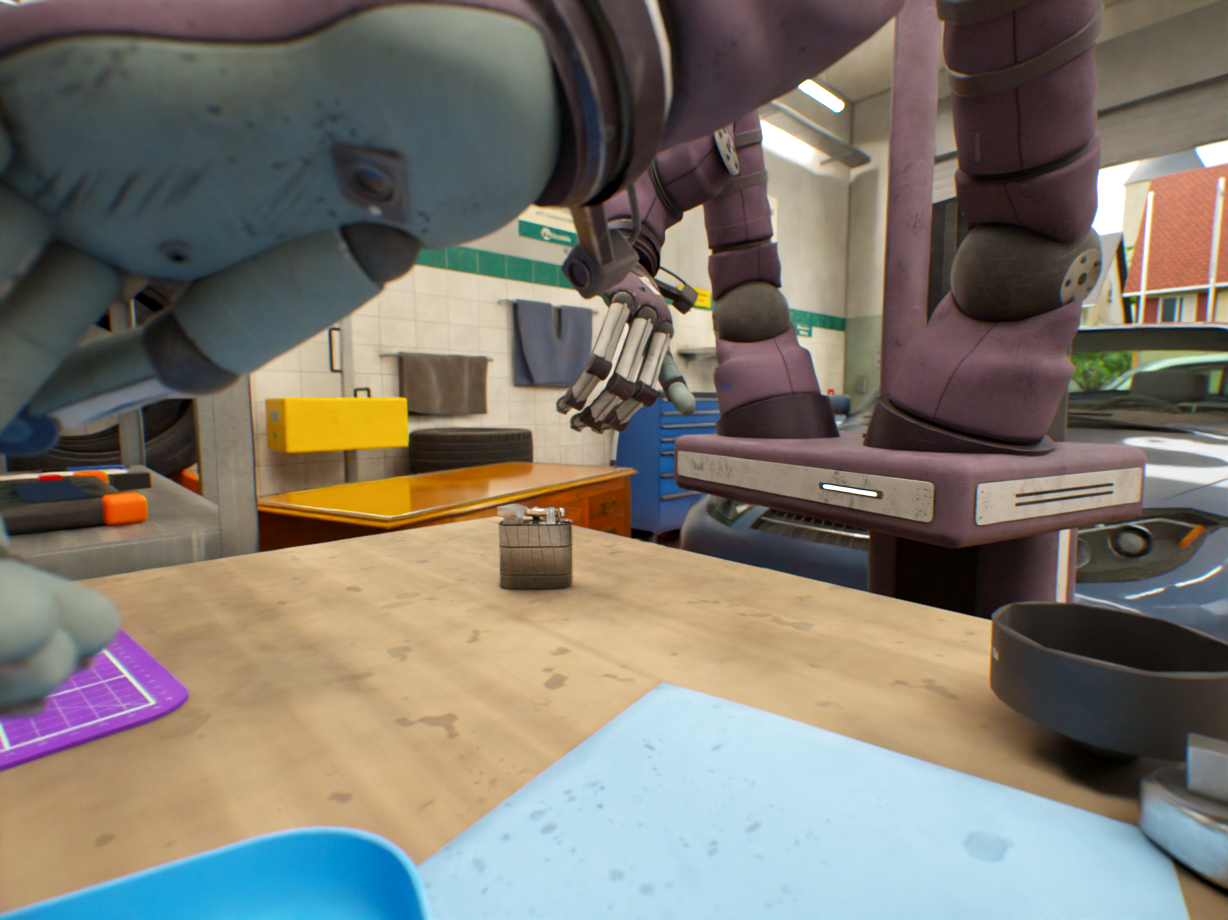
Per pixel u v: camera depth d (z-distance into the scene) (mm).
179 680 338
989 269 551
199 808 232
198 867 171
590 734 280
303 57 112
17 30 98
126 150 111
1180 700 226
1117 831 218
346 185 132
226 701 314
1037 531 579
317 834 180
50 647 101
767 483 725
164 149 113
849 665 352
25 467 1443
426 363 3360
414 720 293
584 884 194
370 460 3289
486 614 437
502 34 119
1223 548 1439
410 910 165
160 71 104
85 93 102
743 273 882
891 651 371
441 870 200
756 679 334
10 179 113
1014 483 549
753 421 820
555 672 343
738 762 257
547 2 125
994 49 439
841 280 6697
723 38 148
